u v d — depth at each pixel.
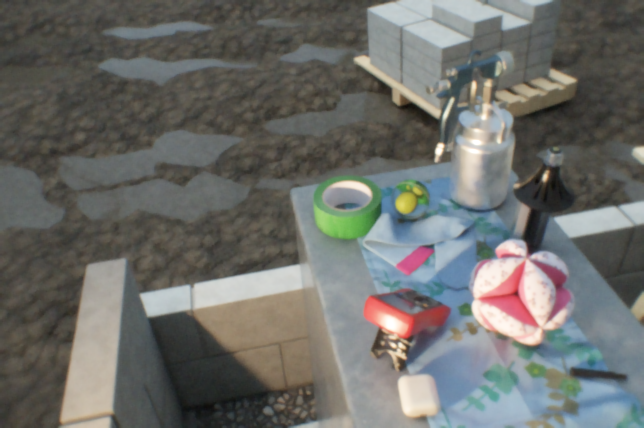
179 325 1.628
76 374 1.170
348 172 3.433
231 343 1.716
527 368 0.718
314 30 4.782
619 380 0.699
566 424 0.645
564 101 3.782
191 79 4.240
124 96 4.055
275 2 5.431
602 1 5.125
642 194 3.139
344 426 0.822
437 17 3.631
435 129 3.642
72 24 5.089
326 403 1.090
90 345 1.227
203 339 1.692
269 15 5.326
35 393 2.229
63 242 2.964
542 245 0.892
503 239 0.896
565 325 0.767
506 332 0.696
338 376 0.747
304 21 5.201
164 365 1.694
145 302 1.627
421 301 0.750
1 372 2.428
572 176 3.115
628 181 3.223
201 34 4.810
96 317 1.289
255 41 4.646
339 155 3.498
